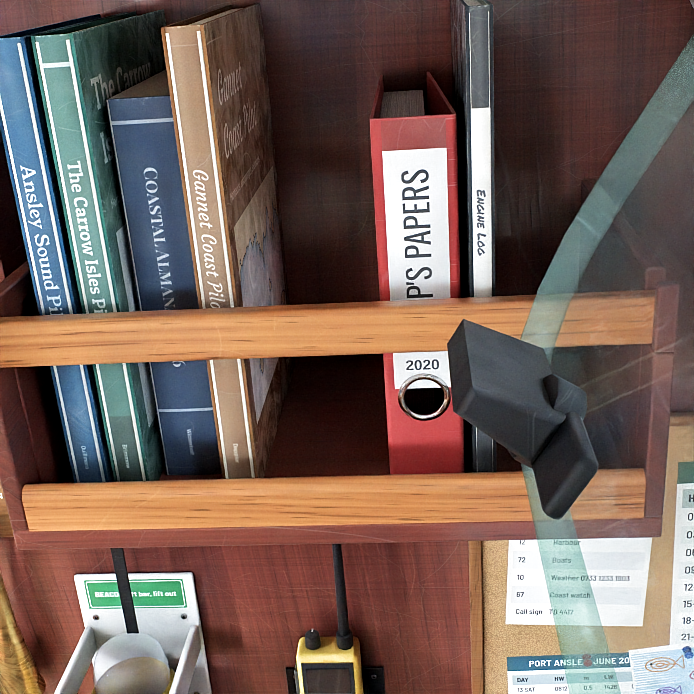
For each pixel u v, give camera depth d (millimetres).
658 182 744
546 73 718
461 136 598
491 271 558
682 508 848
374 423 708
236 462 619
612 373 649
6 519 897
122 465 626
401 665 950
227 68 575
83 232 564
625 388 608
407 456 622
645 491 564
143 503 590
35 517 599
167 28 516
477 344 225
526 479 568
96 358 565
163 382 629
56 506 595
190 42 517
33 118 540
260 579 920
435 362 594
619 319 534
